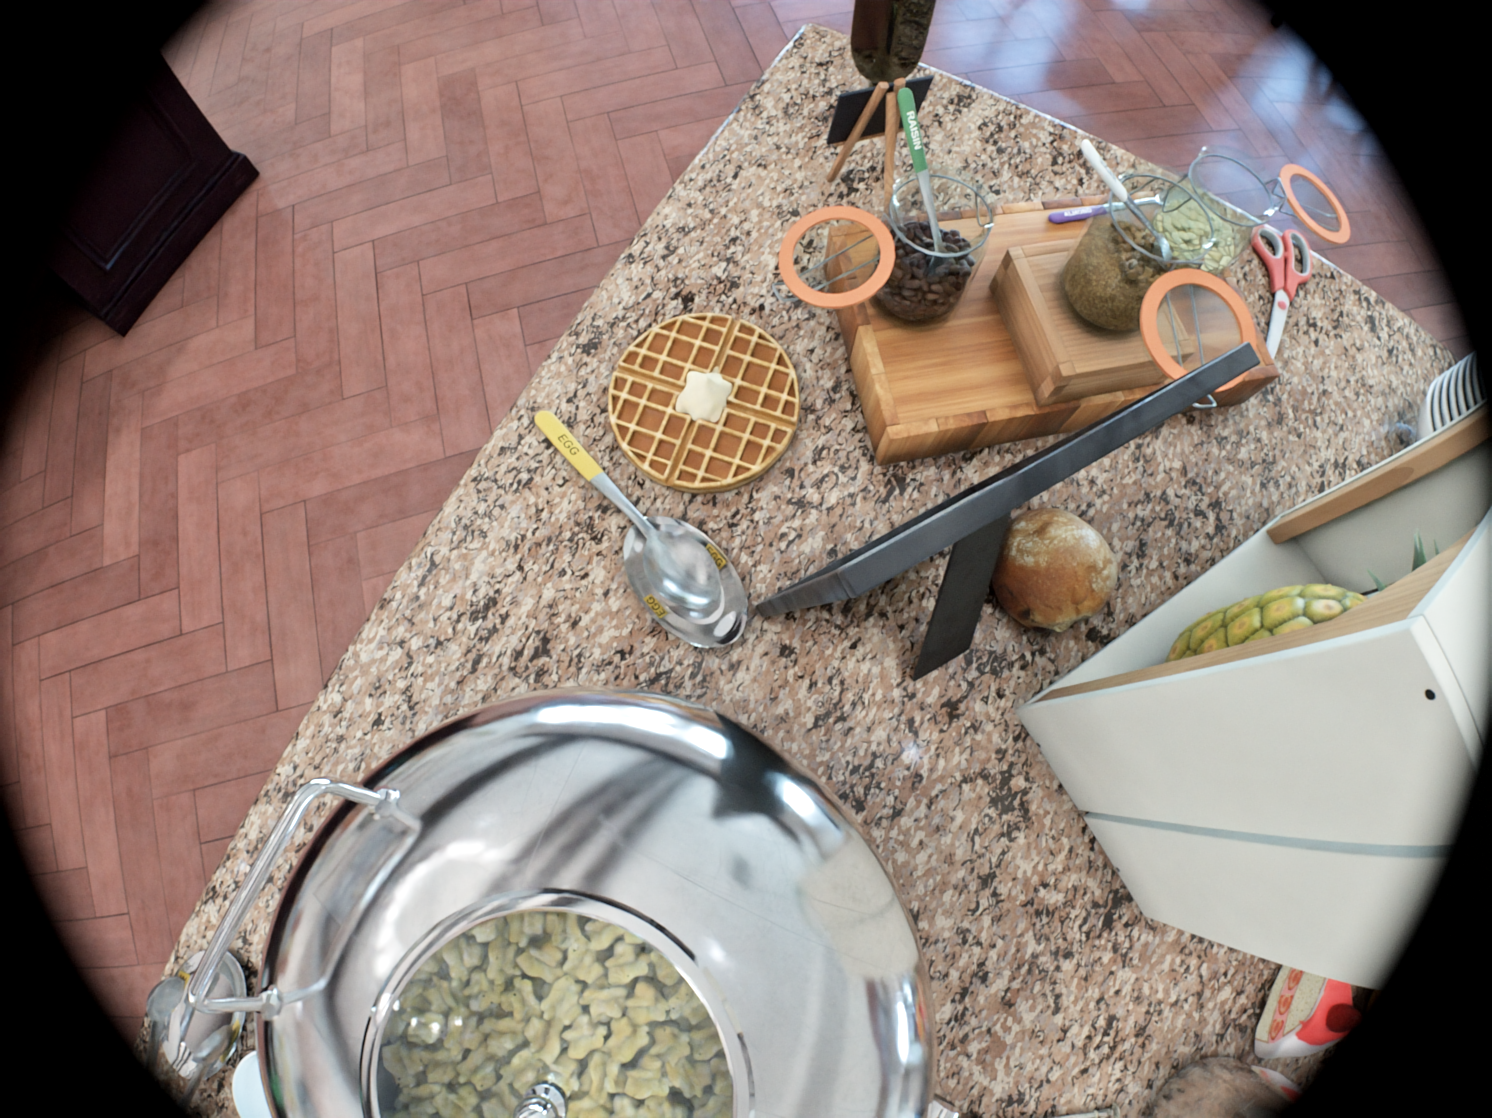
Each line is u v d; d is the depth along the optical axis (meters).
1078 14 2.040
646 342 0.618
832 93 0.724
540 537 0.587
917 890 0.506
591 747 0.377
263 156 1.919
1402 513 0.455
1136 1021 0.474
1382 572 0.496
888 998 0.343
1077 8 2.049
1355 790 0.242
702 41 1.994
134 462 1.636
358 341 1.713
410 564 0.583
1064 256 0.536
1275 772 0.286
